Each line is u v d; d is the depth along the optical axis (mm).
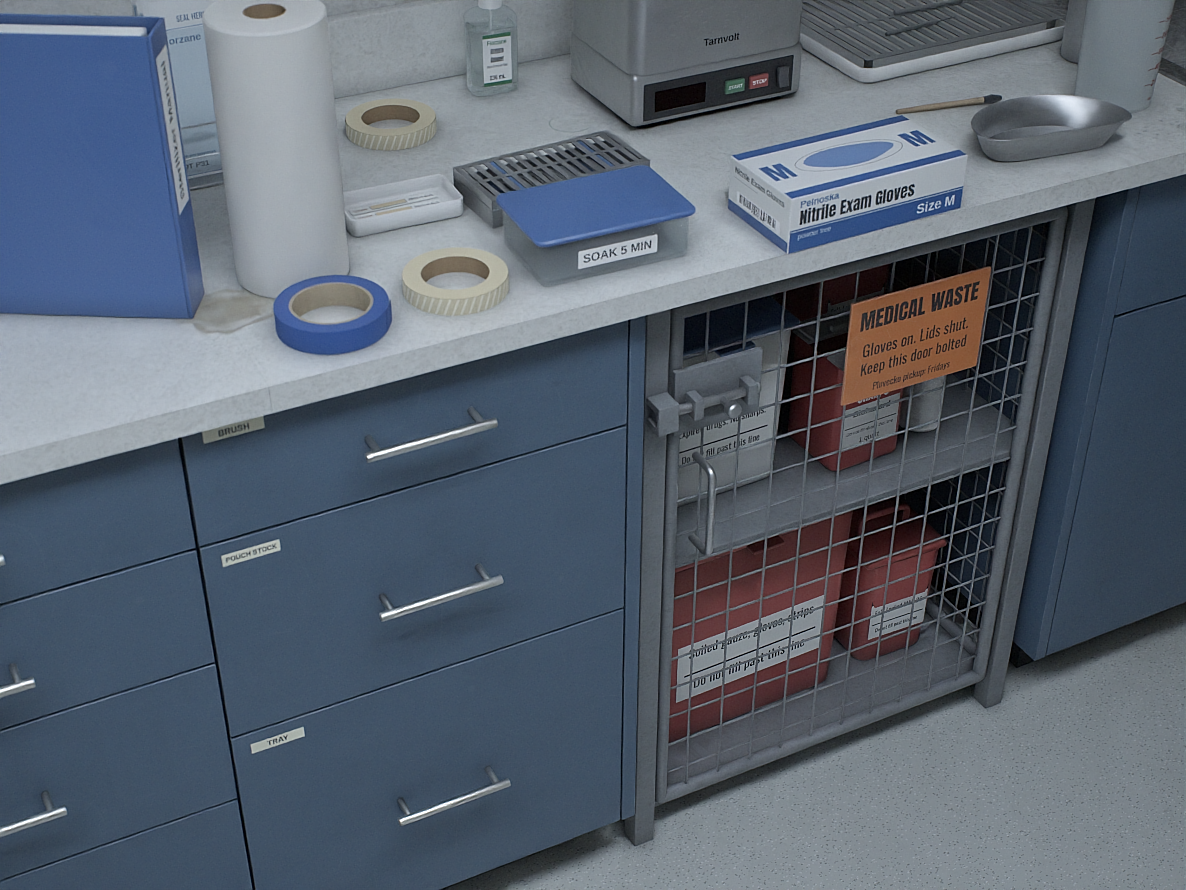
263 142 1633
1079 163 2000
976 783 2419
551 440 1832
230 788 1877
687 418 1946
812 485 2222
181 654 1750
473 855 2125
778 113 2113
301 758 1904
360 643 1856
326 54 1632
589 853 2311
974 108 2127
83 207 1635
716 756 2392
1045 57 2263
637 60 2011
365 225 1837
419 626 1883
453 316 1708
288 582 1766
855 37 2239
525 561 1907
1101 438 2280
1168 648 2655
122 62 1548
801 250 1822
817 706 2474
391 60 2153
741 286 1811
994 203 1922
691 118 2100
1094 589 2457
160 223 1640
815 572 2363
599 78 2096
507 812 2113
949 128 2079
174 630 1730
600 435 1861
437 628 1897
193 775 1842
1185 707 2547
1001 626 2452
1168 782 2422
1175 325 2228
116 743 1771
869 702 2482
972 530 2536
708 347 2048
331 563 1779
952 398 2392
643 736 2208
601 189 1815
